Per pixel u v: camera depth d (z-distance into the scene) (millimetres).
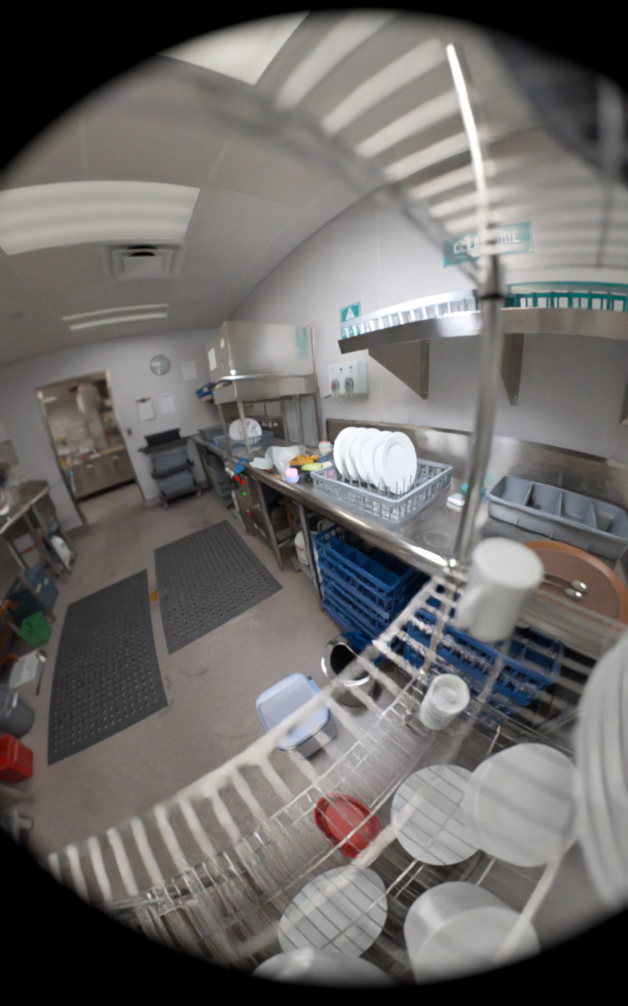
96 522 2530
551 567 534
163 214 600
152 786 419
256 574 1732
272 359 1321
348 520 711
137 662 947
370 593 896
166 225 693
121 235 587
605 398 605
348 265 1134
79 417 4384
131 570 1691
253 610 1424
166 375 2642
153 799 371
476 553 240
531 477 885
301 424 1933
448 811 351
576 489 759
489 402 243
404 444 981
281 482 1010
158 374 2536
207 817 386
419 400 1198
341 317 1338
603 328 282
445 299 470
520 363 787
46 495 1397
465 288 801
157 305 1637
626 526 531
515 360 787
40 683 553
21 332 724
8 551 699
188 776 516
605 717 87
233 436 2154
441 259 800
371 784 589
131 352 2171
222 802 459
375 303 1137
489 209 140
